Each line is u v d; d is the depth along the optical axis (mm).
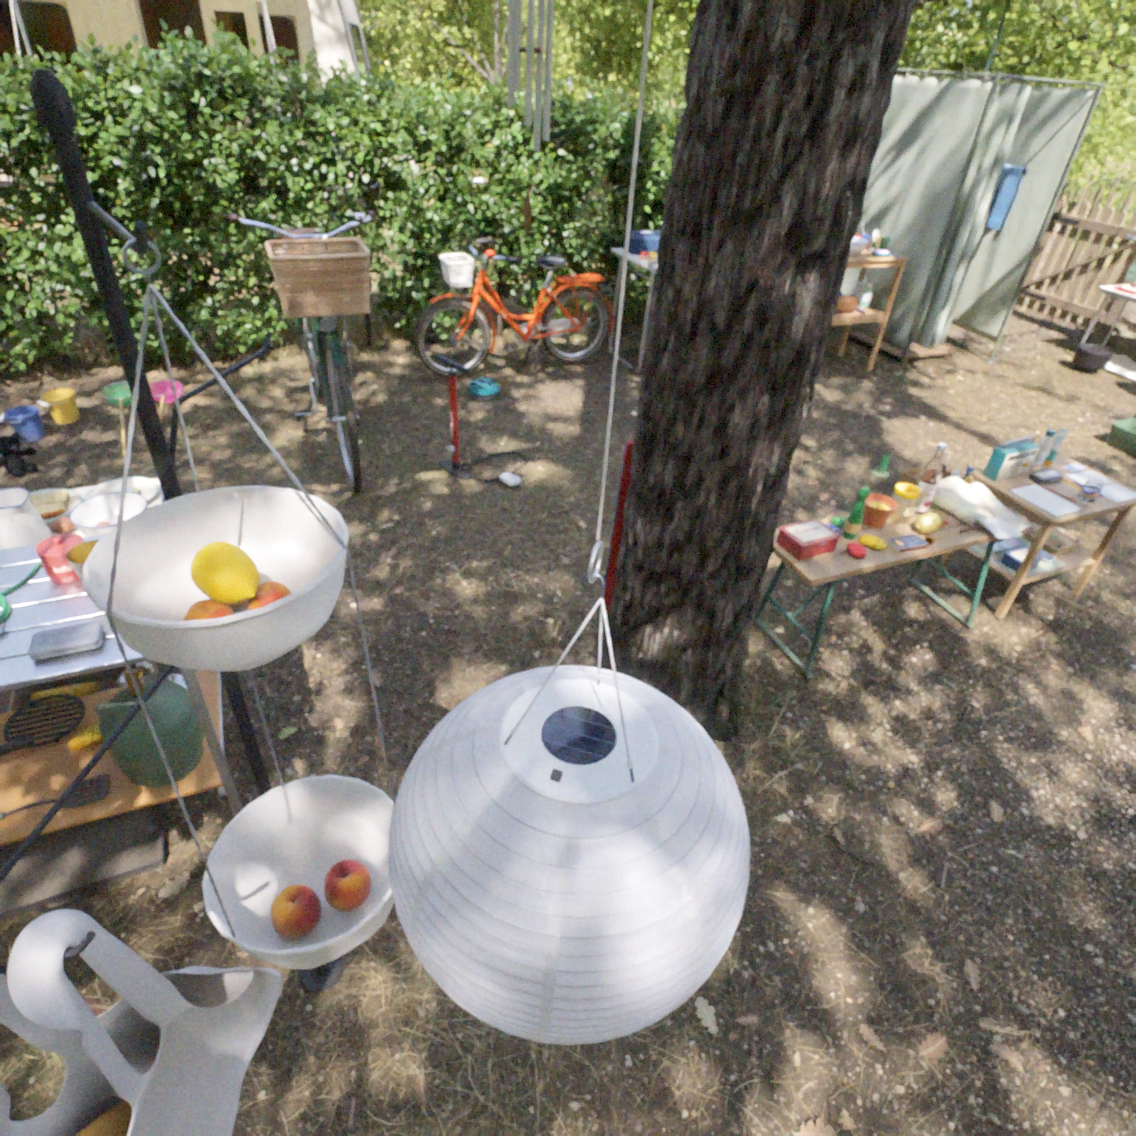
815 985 1705
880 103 1309
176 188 4061
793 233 1415
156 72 3911
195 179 4142
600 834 630
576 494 3538
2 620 1439
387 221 4633
